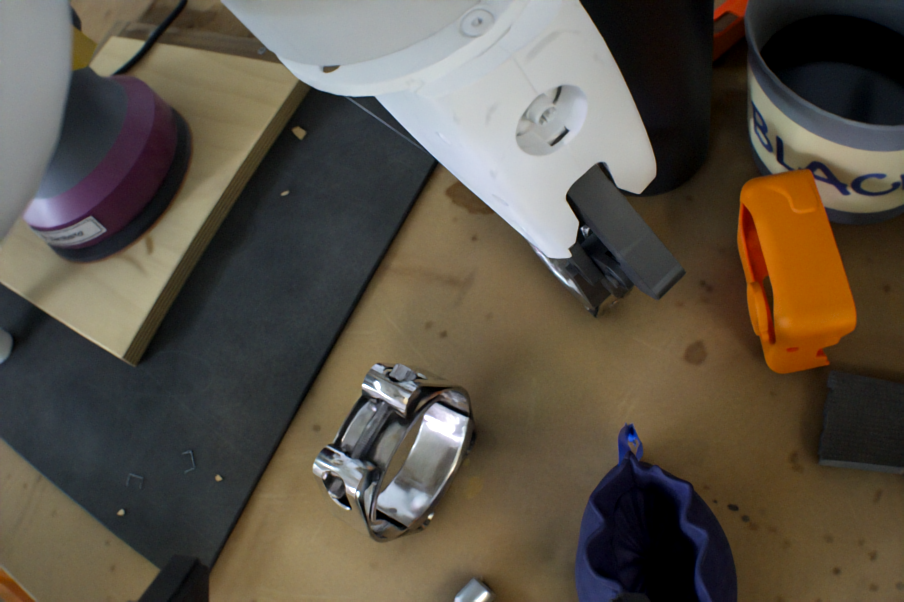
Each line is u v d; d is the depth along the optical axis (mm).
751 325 346
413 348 390
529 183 203
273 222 446
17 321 475
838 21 355
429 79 174
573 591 316
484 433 360
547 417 355
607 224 221
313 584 348
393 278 411
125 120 427
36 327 467
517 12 171
